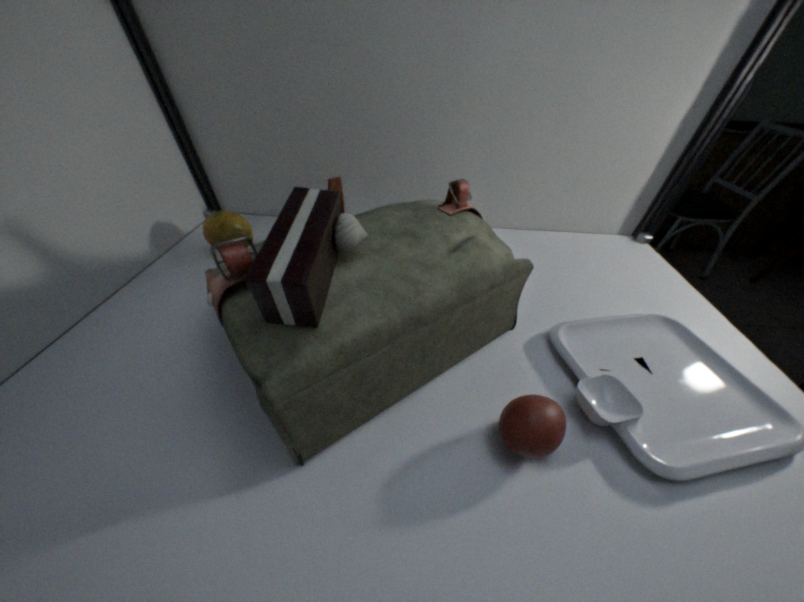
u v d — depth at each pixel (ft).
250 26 1.513
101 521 0.832
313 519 0.849
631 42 1.470
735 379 1.195
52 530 0.814
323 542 0.812
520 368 1.263
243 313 0.804
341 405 0.899
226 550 0.793
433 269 0.961
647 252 2.006
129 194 1.589
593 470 0.969
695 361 1.279
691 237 7.399
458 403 1.133
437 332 1.002
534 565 0.789
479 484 0.929
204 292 1.568
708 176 6.401
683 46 1.469
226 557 0.783
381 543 0.814
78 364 1.213
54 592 0.725
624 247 2.047
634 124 1.706
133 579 0.746
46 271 1.255
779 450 0.971
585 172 1.902
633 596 0.750
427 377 1.124
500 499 0.900
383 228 1.089
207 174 2.058
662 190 1.927
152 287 1.586
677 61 1.508
